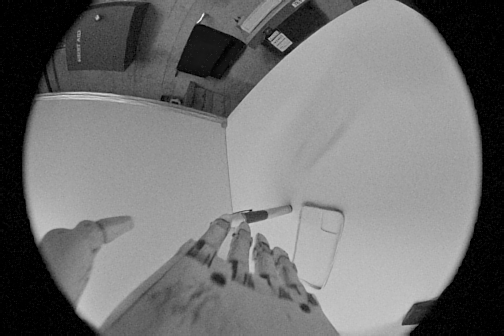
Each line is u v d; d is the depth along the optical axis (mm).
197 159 371
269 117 294
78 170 134
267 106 302
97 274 86
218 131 455
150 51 410
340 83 162
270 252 89
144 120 293
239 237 87
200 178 358
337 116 171
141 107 293
